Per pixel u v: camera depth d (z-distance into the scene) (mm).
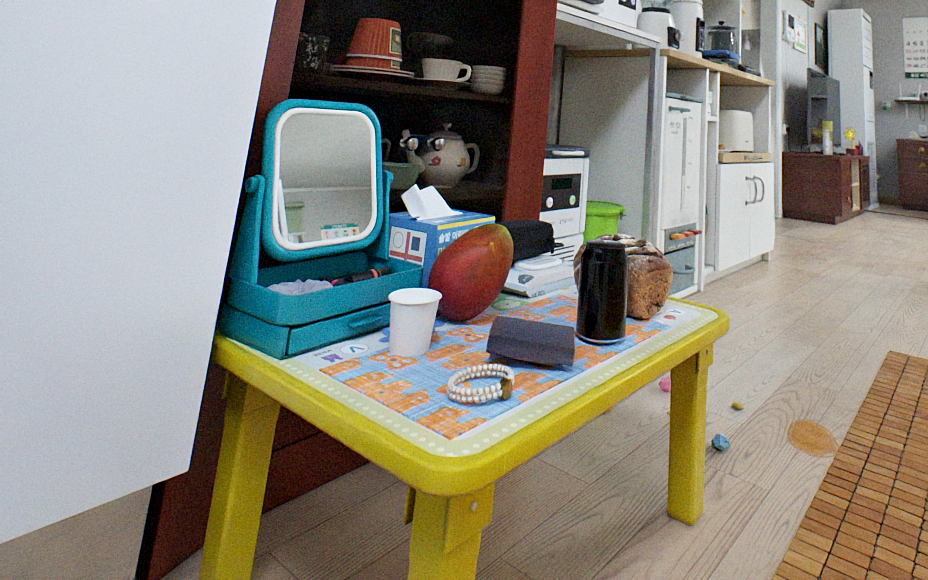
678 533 816
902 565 776
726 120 2560
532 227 1048
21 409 518
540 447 534
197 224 639
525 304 894
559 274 996
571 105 2127
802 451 1051
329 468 876
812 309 1946
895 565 775
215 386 746
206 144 652
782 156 4240
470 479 470
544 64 1313
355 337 724
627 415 1142
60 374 540
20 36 533
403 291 724
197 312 634
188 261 630
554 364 658
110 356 571
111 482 565
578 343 750
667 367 734
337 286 703
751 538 816
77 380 550
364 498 844
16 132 527
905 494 935
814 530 834
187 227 631
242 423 671
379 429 516
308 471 851
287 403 582
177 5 637
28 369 523
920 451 1071
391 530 784
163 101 621
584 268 773
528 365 671
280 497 817
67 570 585
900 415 1209
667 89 2306
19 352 519
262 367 622
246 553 665
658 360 719
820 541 811
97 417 560
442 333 752
